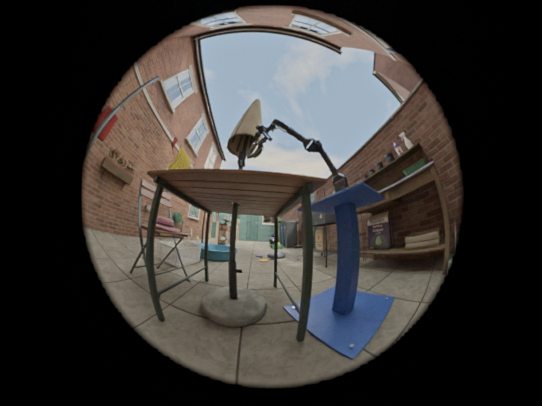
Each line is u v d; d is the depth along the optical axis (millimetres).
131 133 726
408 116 406
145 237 1359
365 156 1369
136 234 1097
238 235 6923
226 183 408
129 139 728
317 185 413
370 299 310
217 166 6442
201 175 341
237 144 960
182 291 435
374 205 857
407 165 635
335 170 603
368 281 543
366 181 1284
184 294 412
